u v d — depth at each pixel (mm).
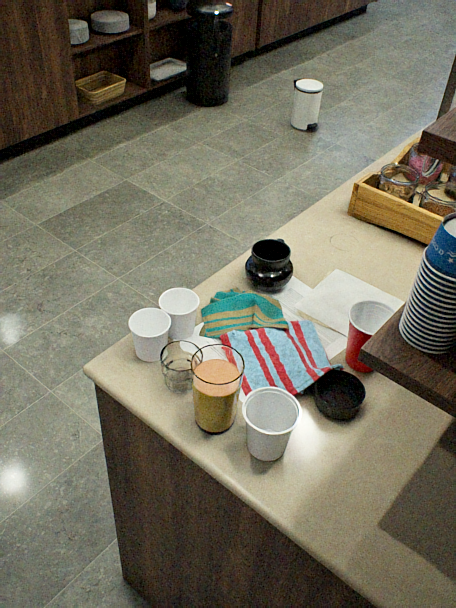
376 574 883
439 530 938
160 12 4036
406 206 1452
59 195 3244
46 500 1933
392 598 858
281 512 949
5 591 1720
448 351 797
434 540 925
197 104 4130
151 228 3056
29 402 2217
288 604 1086
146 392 1115
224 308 1274
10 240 2933
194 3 3799
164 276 2781
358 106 4243
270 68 4692
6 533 1846
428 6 6079
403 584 874
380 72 4727
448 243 702
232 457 1019
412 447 1050
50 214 3109
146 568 1555
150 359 1165
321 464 1017
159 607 1654
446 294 731
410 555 906
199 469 1055
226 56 3949
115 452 1290
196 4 3782
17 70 3212
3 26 3039
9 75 3190
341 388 1131
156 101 4165
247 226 3105
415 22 5683
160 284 2738
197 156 3621
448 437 1069
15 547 1816
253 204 3259
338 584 928
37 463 2031
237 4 4293
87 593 1726
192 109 4095
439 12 5946
